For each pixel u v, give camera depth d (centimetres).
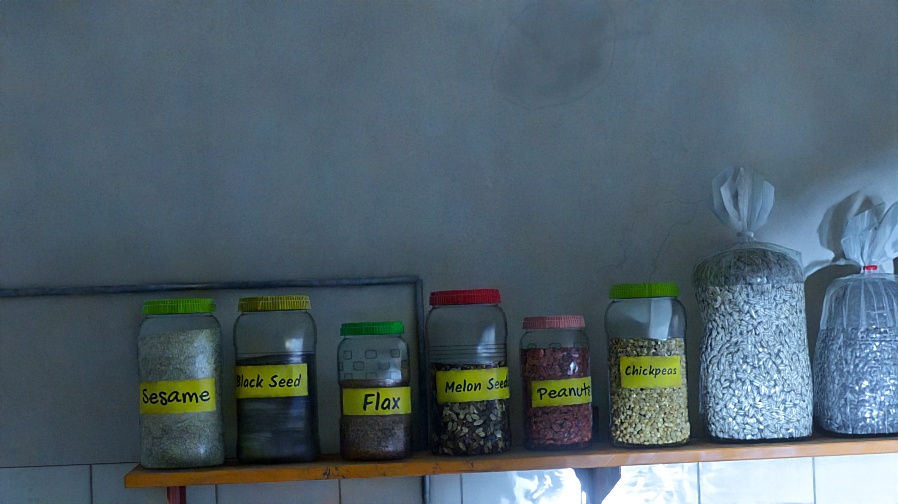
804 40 270.1
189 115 258.8
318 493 257.7
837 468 266.7
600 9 266.8
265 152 259.8
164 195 257.7
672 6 268.1
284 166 259.9
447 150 262.8
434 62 263.4
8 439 253.1
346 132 261.3
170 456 234.7
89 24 258.0
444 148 262.8
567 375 245.2
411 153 262.2
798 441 245.7
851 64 270.7
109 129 257.4
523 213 263.5
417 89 262.9
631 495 262.8
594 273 264.2
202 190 258.4
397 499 258.9
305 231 259.7
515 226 263.3
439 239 261.9
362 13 262.6
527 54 265.1
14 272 254.6
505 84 264.4
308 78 261.1
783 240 267.8
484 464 234.4
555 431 244.5
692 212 266.5
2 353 253.7
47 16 257.4
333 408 258.6
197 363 236.3
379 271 260.6
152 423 236.0
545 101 265.0
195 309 237.6
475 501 260.2
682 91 267.4
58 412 254.1
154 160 257.9
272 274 258.8
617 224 265.1
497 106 264.1
